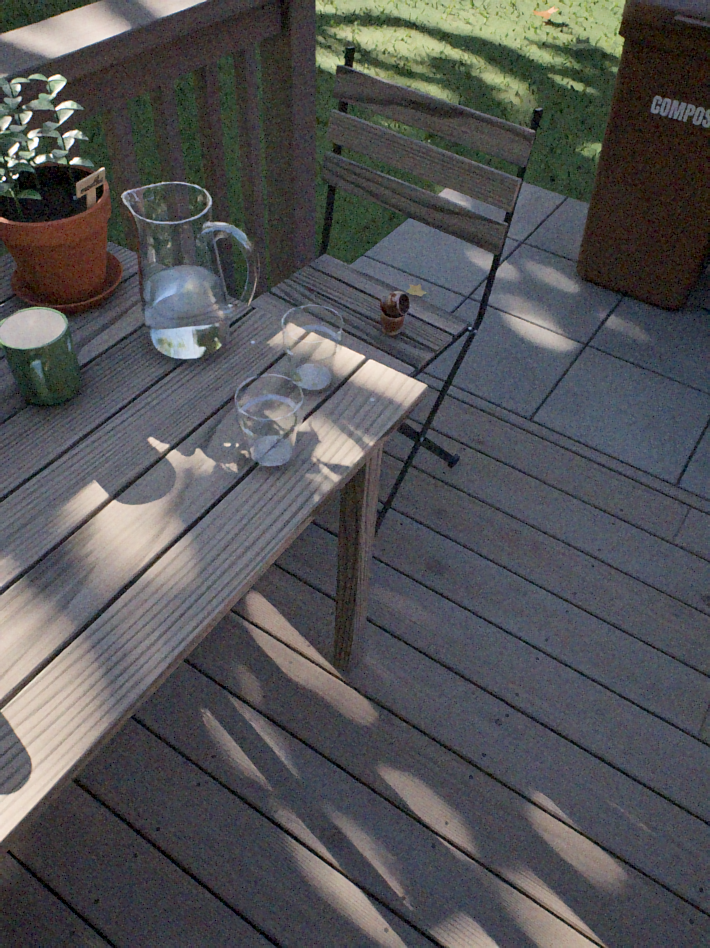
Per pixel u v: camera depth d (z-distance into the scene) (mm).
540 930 1251
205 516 880
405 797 1385
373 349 1507
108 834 1324
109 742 1431
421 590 1683
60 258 1051
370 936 1236
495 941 1238
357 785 1396
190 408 997
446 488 1885
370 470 1106
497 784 1407
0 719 711
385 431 984
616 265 2388
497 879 1300
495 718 1492
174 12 1316
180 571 828
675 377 2201
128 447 947
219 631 1596
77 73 1207
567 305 2417
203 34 1455
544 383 2162
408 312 1595
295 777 1401
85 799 1362
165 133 1492
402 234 2660
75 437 955
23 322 973
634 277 2381
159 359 1060
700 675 1571
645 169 2140
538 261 2579
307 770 1410
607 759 1447
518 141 1346
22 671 743
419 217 1525
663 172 2118
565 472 1936
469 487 1890
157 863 1297
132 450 944
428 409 2072
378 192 1556
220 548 850
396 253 2578
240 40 1543
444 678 1544
